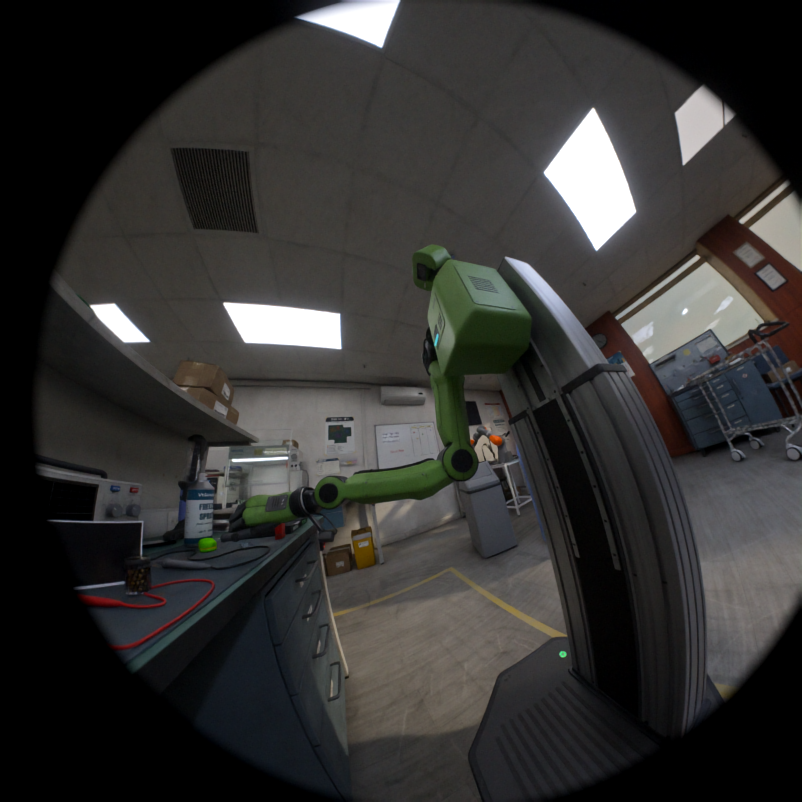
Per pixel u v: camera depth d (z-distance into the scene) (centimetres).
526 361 35.4
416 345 229.8
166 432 31.5
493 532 130.1
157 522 20.2
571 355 25.4
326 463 204.3
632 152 47.0
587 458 23.4
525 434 37.9
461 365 32.0
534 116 42.8
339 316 157.6
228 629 11.5
